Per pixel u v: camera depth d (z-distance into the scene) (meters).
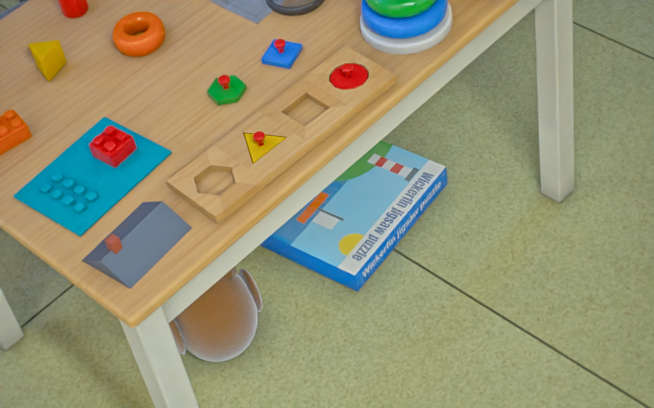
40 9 1.898
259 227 1.631
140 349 1.569
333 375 2.020
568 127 2.082
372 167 2.229
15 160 1.696
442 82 1.783
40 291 2.216
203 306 1.979
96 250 1.565
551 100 2.027
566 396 1.938
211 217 1.575
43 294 2.211
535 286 2.078
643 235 2.115
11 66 1.823
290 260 2.184
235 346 2.029
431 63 1.708
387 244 2.135
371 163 2.236
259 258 2.196
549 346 2.003
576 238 2.130
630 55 2.392
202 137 1.676
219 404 2.014
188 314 1.984
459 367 1.998
